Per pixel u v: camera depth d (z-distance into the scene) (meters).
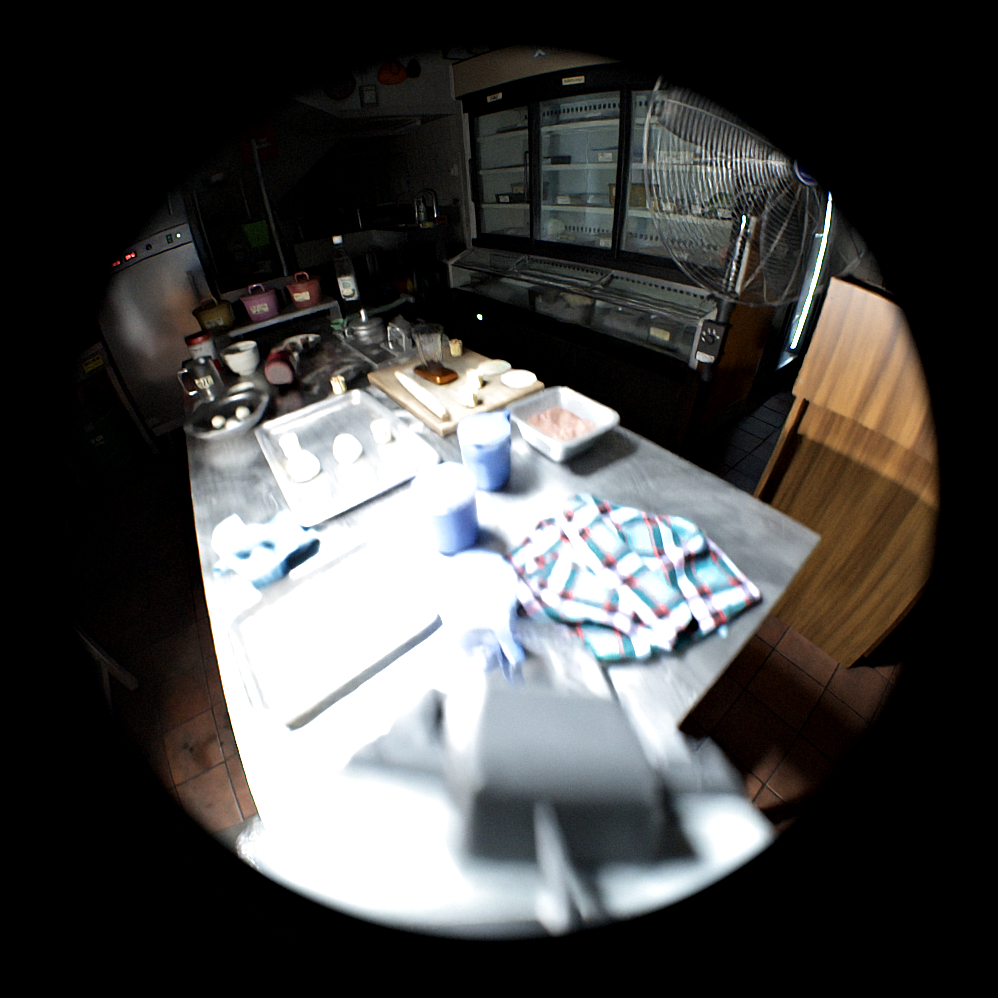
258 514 0.644
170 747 1.049
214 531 0.618
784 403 2.452
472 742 0.057
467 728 0.062
